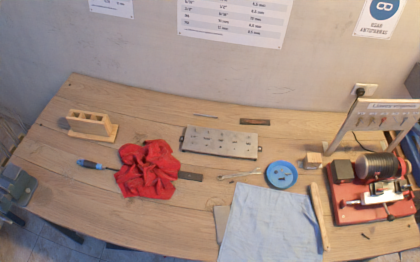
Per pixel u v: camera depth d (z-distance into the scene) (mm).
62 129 823
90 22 968
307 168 908
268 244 628
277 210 744
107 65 1080
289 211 745
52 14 951
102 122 815
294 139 1044
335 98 1169
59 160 706
